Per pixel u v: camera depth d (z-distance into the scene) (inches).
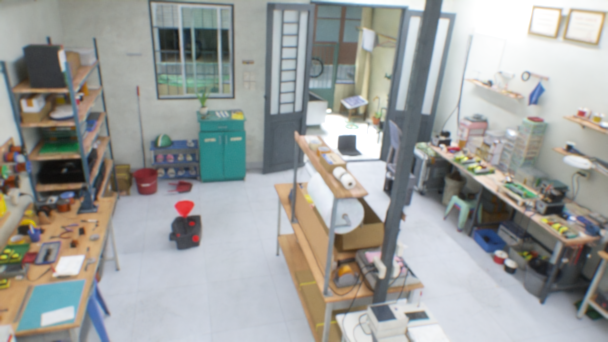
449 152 201.43
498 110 199.25
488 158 190.71
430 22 73.77
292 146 235.66
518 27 184.45
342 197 89.98
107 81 198.81
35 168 142.65
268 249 170.03
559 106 166.52
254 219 190.10
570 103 161.67
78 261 110.67
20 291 99.59
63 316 93.31
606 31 146.30
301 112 228.53
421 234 187.63
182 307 137.95
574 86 159.58
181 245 164.73
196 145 214.40
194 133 221.29
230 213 193.42
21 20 138.14
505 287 157.87
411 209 207.86
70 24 184.66
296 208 127.91
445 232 190.45
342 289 104.66
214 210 194.93
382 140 258.46
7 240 117.09
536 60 176.07
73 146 142.14
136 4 188.16
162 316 133.84
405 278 100.63
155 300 140.04
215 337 127.54
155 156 218.24
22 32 138.38
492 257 175.02
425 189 218.12
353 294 103.25
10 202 121.45
